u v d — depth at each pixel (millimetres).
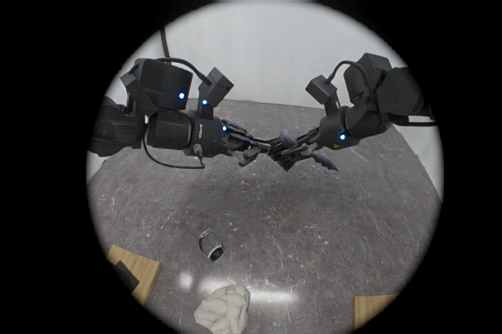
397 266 321
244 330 249
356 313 254
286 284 307
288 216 414
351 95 239
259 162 555
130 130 158
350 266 329
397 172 540
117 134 148
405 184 500
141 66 144
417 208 432
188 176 501
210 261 326
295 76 781
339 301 282
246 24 642
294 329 251
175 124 205
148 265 304
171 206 423
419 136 604
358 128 238
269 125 729
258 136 665
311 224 400
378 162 574
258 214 416
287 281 311
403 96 152
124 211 403
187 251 344
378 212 425
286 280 312
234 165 541
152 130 189
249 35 675
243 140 287
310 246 362
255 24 631
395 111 167
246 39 692
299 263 336
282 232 384
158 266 306
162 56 748
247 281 309
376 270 320
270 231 385
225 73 827
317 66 732
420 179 519
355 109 237
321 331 246
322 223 402
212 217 406
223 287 293
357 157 589
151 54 658
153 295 274
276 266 331
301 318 264
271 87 849
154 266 304
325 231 388
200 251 346
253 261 337
